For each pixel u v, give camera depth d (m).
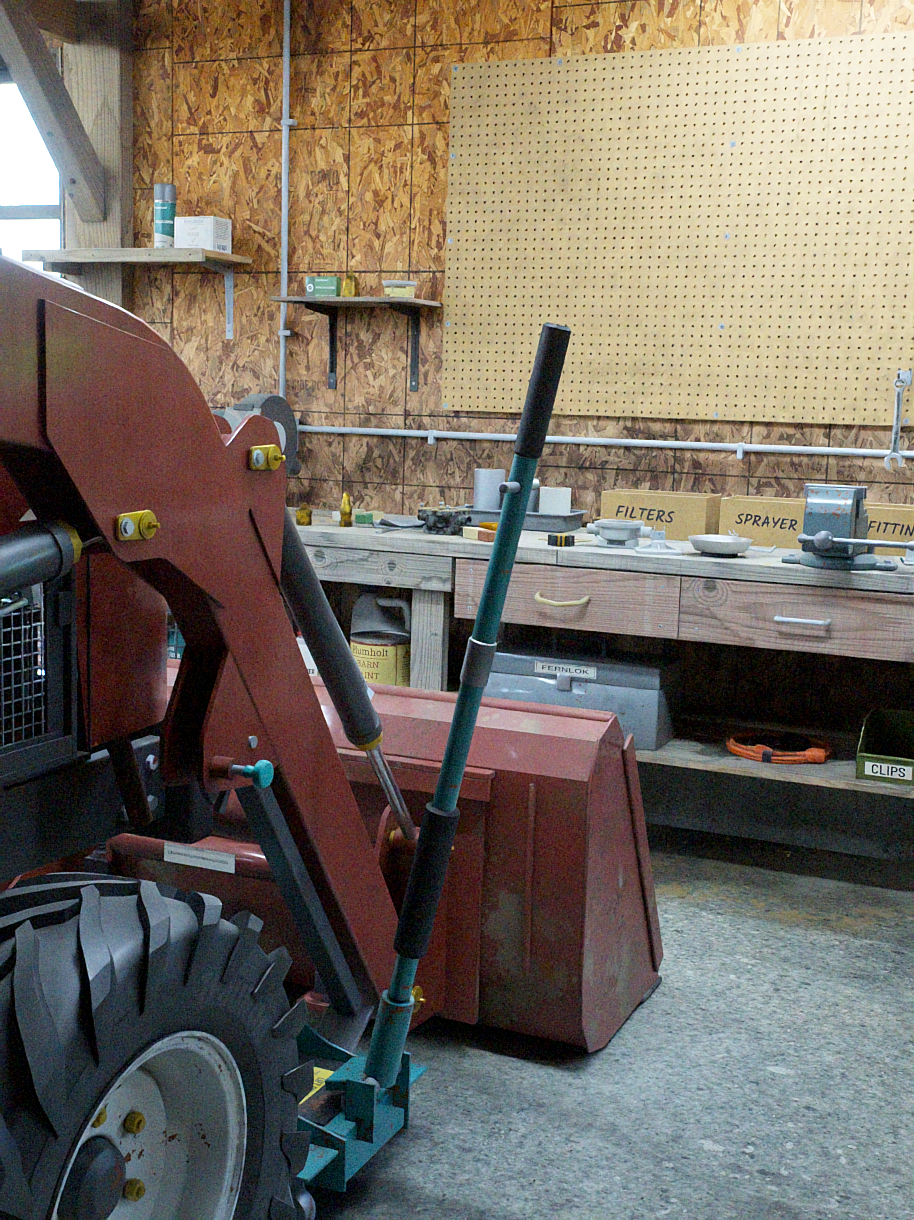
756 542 3.706
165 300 4.571
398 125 4.181
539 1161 2.208
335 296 4.202
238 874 2.608
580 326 4.005
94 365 1.546
